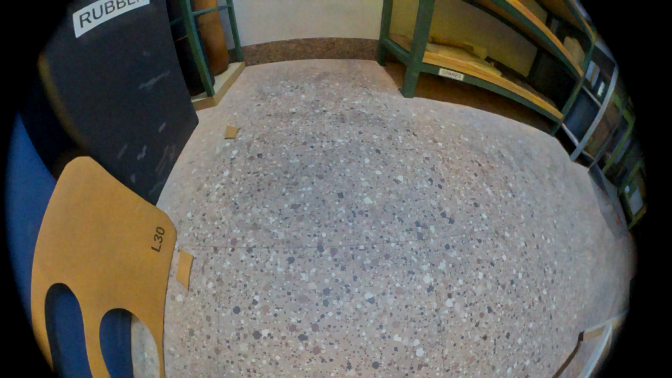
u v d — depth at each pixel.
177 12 0.251
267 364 0.184
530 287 0.208
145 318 0.167
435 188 0.328
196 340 0.190
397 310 0.222
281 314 0.222
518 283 0.218
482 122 0.475
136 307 0.161
